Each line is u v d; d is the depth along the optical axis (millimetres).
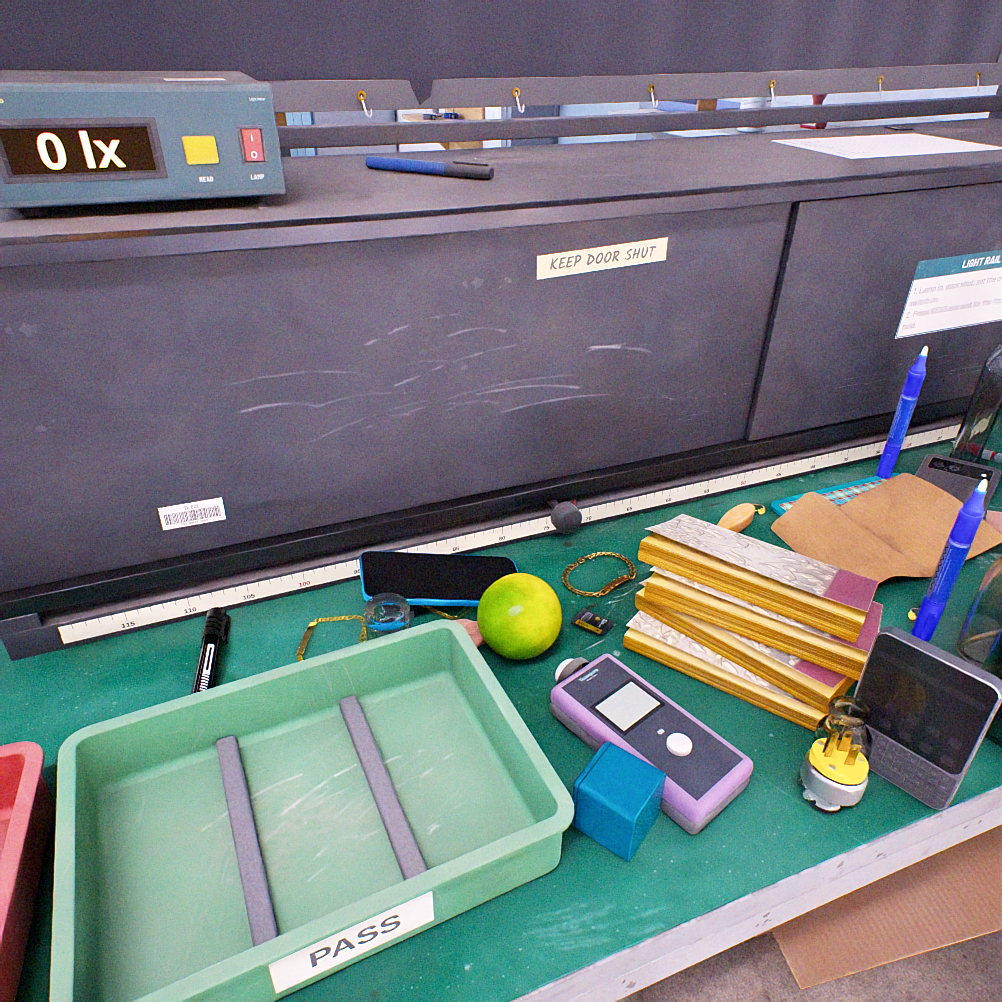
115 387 572
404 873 466
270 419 630
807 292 772
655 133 1759
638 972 466
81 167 540
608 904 466
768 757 559
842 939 965
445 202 626
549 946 445
